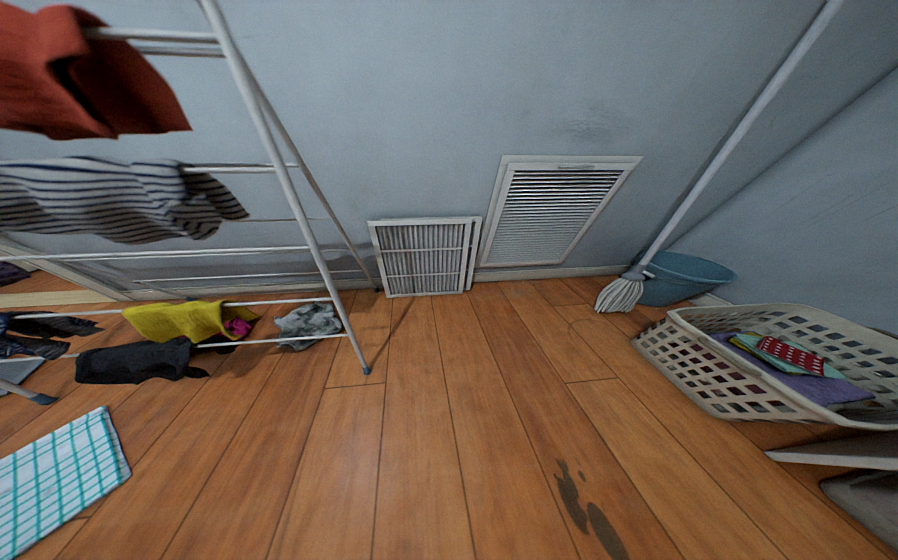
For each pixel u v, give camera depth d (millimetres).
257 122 258
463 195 685
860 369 550
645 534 374
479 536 371
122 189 281
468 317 854
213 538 367
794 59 420
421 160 584
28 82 210
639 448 482
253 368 650
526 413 544
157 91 258
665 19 416
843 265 607
